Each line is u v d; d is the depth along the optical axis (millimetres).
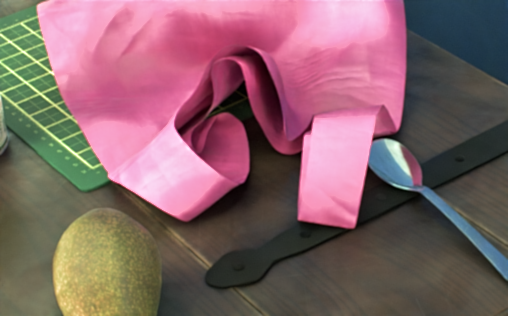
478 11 1154
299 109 1042
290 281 867
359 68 1042
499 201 935
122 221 805
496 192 944
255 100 997
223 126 1004
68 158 994
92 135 1013
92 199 952
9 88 1086
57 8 1103
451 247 892
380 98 1031
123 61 1087
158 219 930
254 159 991
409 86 1074
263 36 1095
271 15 1085
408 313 835
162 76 1089
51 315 842
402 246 895
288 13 1090
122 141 1003
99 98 1063
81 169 980
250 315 838
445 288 855
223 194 927
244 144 992
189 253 894
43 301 855
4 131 1010
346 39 1067
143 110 1040
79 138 1017
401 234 906
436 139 1006
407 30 1156
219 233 914
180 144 923
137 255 792
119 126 1018
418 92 1065
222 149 998
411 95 1062
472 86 1071
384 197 937
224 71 995
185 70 1095
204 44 1089
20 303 853
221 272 872
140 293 789
